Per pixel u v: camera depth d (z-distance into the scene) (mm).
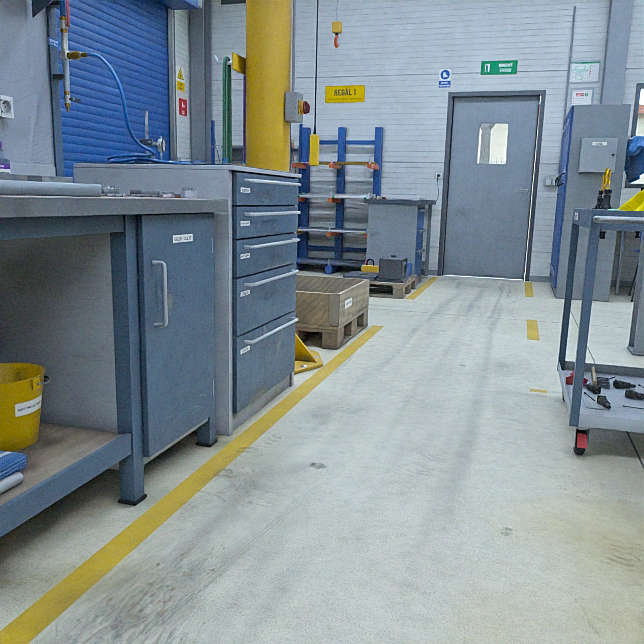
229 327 2313
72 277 1764
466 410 2765
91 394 1817
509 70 7132
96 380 1803
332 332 3791
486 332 4447
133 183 2317
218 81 8144
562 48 6942
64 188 1432
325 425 2534
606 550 1670
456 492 1980
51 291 1793
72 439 1759
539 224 7335
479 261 7658
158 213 1756
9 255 1813
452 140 7498
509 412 2754
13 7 2056
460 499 1934
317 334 4227
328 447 2310
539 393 3044
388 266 5885
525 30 7015
